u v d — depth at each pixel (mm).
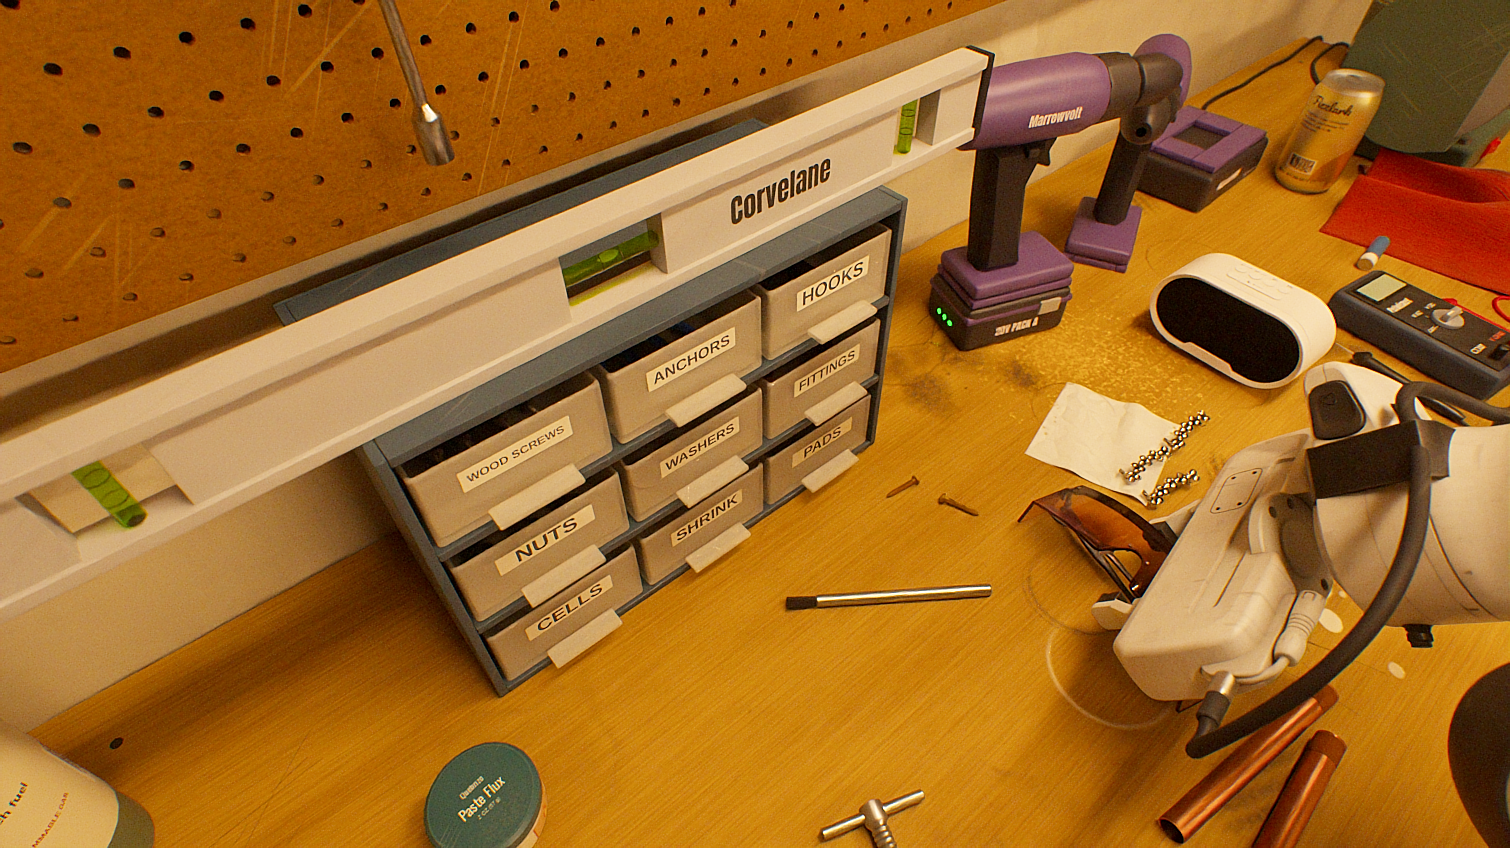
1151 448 642
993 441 652
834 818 450
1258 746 459
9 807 357
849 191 484
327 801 461
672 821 450
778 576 564
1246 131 915
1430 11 805
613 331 404
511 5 422
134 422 284
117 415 287
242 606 552
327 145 401
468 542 405
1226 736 334
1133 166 795
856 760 473
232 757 480
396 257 455
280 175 394
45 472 272
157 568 495
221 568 525
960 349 734
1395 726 481
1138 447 638
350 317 325
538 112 465
